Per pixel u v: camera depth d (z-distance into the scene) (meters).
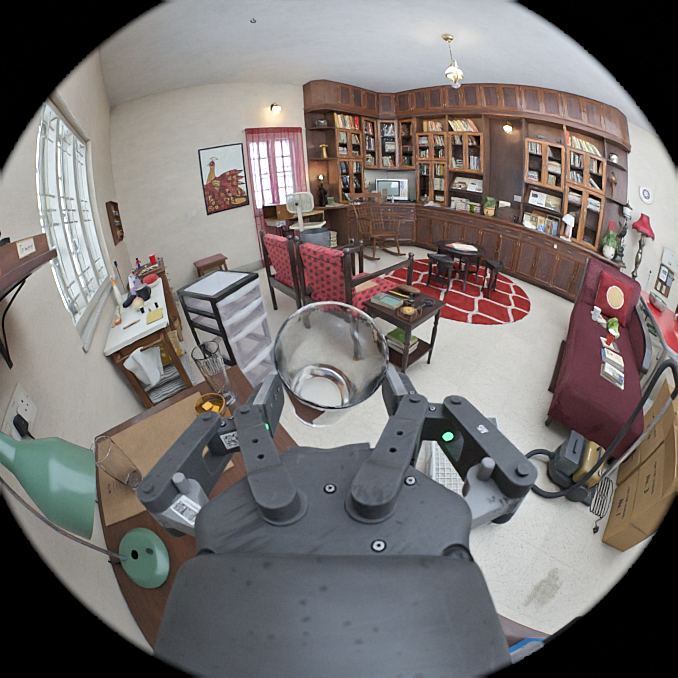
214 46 1.036
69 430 0.369
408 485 0.064
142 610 0.126
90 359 0.702
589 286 1.601
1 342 0.152
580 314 1.511
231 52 1.268
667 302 1.182
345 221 4.019
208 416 0.101
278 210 3.043
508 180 2.871
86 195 1.009
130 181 1.988
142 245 2.495
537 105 1.572
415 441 0.078
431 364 1.813
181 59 1.032
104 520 0.280
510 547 0.664
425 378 1.699
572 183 1.913
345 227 4.085
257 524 0.053
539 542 0.619
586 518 0.581
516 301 2.561
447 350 1.934
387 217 4.206
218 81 1.901
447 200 3.707
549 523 0.680
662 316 0.882
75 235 0.887
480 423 0.085
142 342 1.036
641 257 1.381
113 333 1.003
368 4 0.679
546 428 1.175
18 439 0.133
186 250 2.964
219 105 2.191
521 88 1.559
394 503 0.056
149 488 0.056
